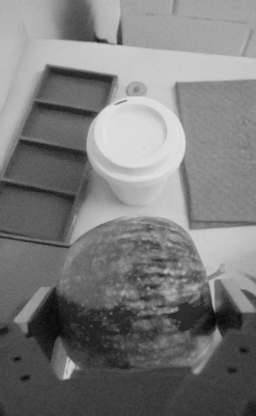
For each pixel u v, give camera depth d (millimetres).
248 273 328
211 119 386
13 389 72
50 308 141
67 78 418
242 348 83
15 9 405
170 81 415
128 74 421
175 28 523
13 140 394
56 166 374
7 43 398
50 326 140
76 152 373
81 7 730
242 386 68
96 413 72
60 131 391
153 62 426
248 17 485
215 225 344
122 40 587
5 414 63
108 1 959
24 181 369
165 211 355
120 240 137
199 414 58
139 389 79
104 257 134
